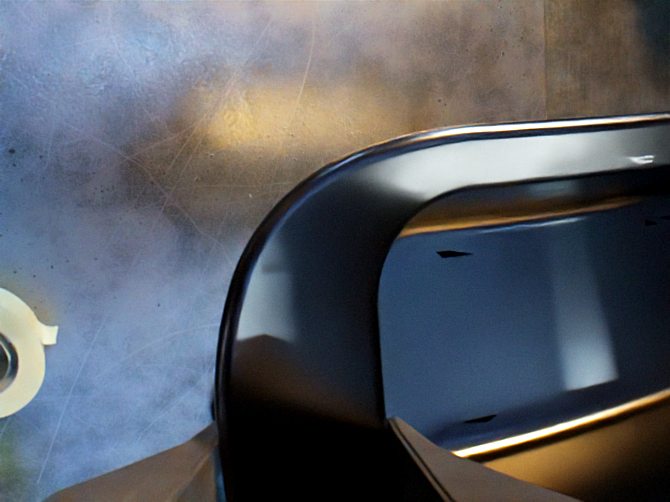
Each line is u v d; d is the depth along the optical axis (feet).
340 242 0.445
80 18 0.802
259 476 0.366
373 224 0.462
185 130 0.867
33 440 0.710
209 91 0.888
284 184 0.936
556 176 0.530
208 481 0.343
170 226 0.845
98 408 0.764
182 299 0.844
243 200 0.902
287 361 0.404
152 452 0.794
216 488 0.362
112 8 0.825
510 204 0.649
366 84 1.014
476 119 1.118
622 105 5.392
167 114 0.855
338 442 0.405
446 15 1.097
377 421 0.427
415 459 0.366
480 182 0.504
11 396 0.656
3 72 0.746
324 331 0.425
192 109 0.874
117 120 0.819
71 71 0.792
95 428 0.757
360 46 1.012
